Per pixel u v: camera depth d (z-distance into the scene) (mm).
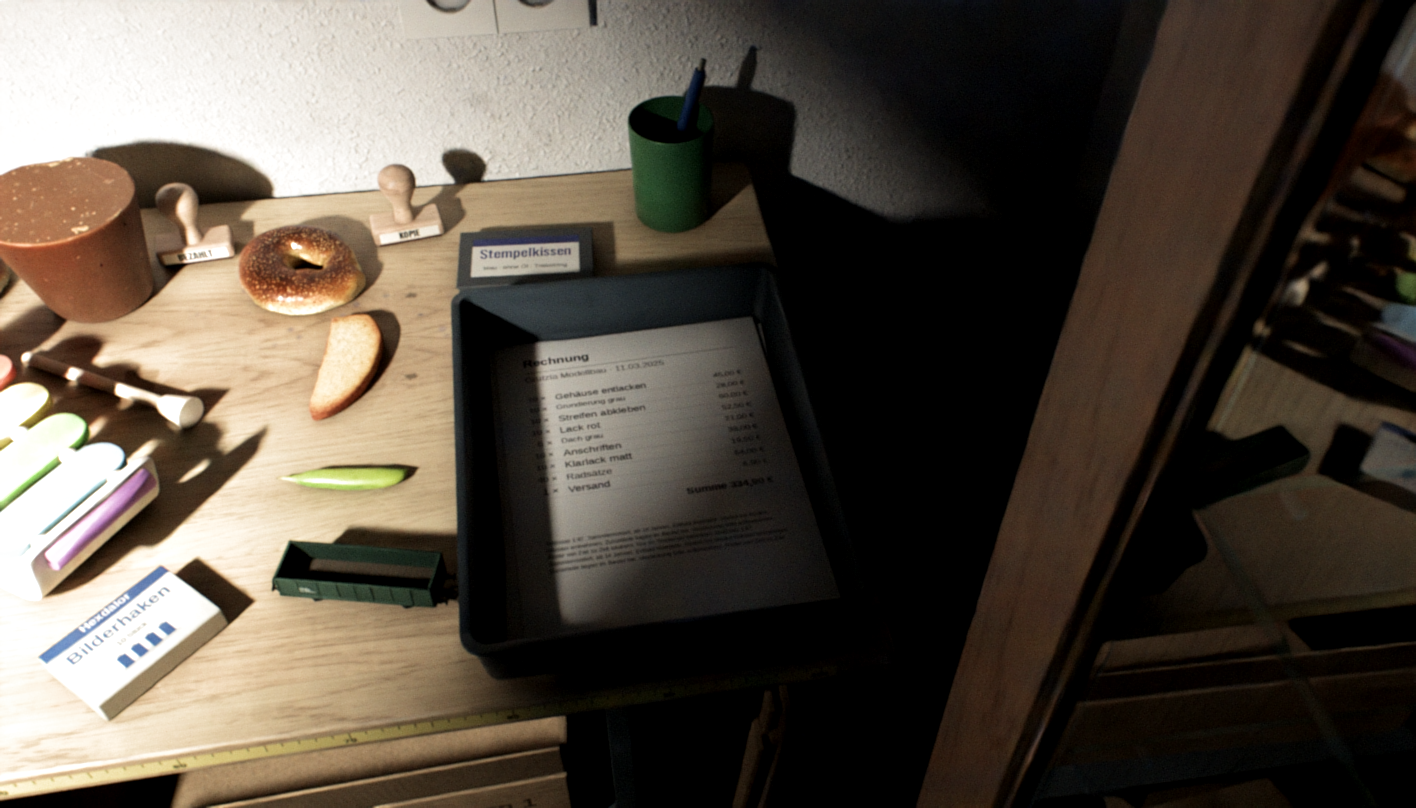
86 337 995
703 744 1339
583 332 995
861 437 1542
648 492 879
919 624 1817
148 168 1097
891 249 1309
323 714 768
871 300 1362
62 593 828
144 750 752
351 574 819
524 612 809
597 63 1086
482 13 1024
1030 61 1158
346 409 944
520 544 847
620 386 951
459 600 761
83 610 819
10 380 893
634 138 1032
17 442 843
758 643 794
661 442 912
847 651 801
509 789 1032
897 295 1362
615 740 937
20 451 838
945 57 1139
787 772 1144
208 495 886
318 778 1157
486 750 1177
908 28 1110
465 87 1083
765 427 923
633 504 872
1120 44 1150
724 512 867
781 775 1188
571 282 965
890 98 1163
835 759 1669
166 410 918
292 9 1007
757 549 846
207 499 883
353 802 984
